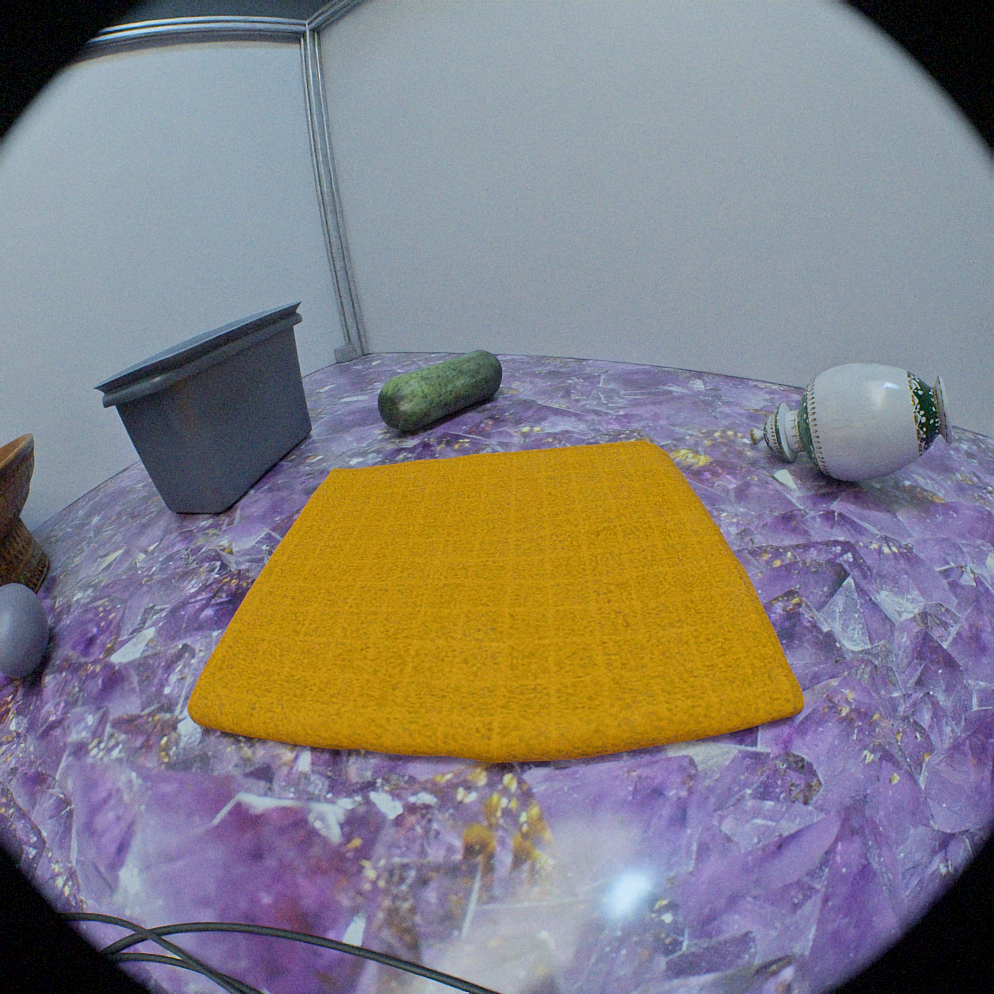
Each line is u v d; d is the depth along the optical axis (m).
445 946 0.082
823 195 0.288
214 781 0.133
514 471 0.294
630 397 0.427
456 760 0.144
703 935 0.071
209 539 0.299
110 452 0.473
